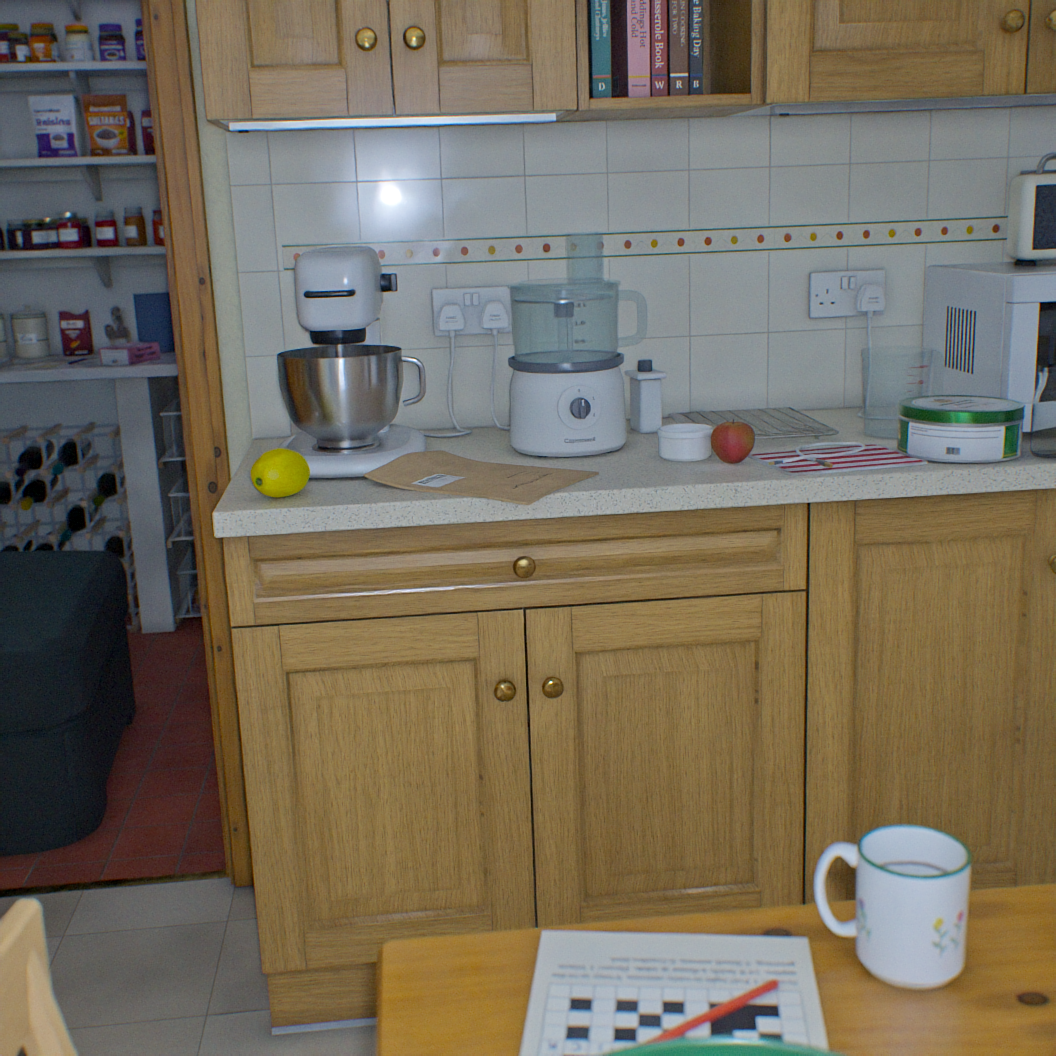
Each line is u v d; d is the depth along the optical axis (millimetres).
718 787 2113
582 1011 964
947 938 971
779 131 2448
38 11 4289
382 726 2030
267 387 2459
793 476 1987
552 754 2069
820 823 2145
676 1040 729
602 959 1028
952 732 2133
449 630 2004
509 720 2048
